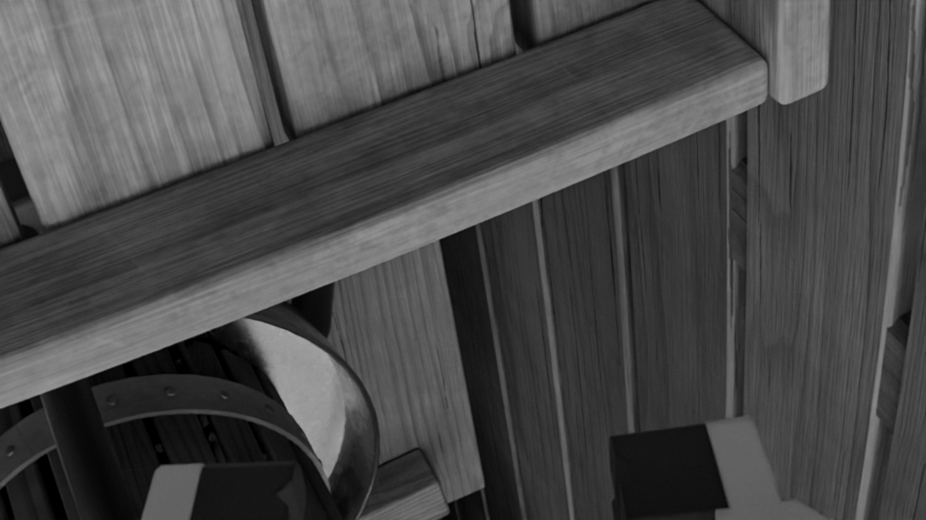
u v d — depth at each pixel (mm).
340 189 413
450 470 1221
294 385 897
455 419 1189
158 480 137
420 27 438
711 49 442
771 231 668
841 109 570
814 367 670
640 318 883
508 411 1317
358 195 409
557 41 457
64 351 377
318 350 890
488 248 1170
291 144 433
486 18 447
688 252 774
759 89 438
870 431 635
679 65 438
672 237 789
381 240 404
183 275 391
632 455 135
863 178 570
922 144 536
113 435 750
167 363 809
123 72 403
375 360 1114
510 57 454
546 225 1000
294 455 801
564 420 1150
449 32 443
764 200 665
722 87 431
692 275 779
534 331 1126
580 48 452
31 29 384
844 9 542
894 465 619
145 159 420
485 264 1206
